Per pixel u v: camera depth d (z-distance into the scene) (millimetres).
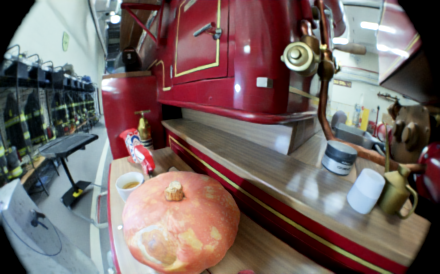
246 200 299
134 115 601
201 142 409
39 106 729
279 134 350
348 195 157
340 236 122
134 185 258
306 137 452
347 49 155
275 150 371
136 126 625
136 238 106
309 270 111
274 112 221
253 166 284
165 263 92
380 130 498
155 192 159
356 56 5013
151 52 685
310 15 173
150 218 122
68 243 301
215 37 224
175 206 142
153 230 112
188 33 310
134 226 115
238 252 165
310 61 126
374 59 3816
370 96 5134
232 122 491
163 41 441
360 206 121
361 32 2784
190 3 265
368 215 107
